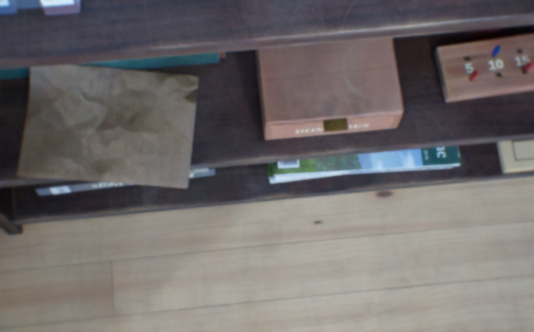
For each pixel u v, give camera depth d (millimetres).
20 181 1095
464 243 1347
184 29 779
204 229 1344
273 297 1316
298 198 1362
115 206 1280
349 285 1323
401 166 1287
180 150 1106
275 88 1071
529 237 1352
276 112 1062
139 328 1298
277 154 1109
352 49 1089
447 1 792
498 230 1354
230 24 781
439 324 1309
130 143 1108
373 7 789
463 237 1350
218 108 1126
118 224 1344
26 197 1281
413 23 785
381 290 1322
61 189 1266
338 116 1063
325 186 1296
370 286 1324
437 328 1307
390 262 1335
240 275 1324
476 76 1110
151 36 776
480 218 1359
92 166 1098
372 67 1082
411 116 1128
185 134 1112
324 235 1346
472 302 1320
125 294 1312
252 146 1112
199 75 1139
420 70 1148
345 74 1079
